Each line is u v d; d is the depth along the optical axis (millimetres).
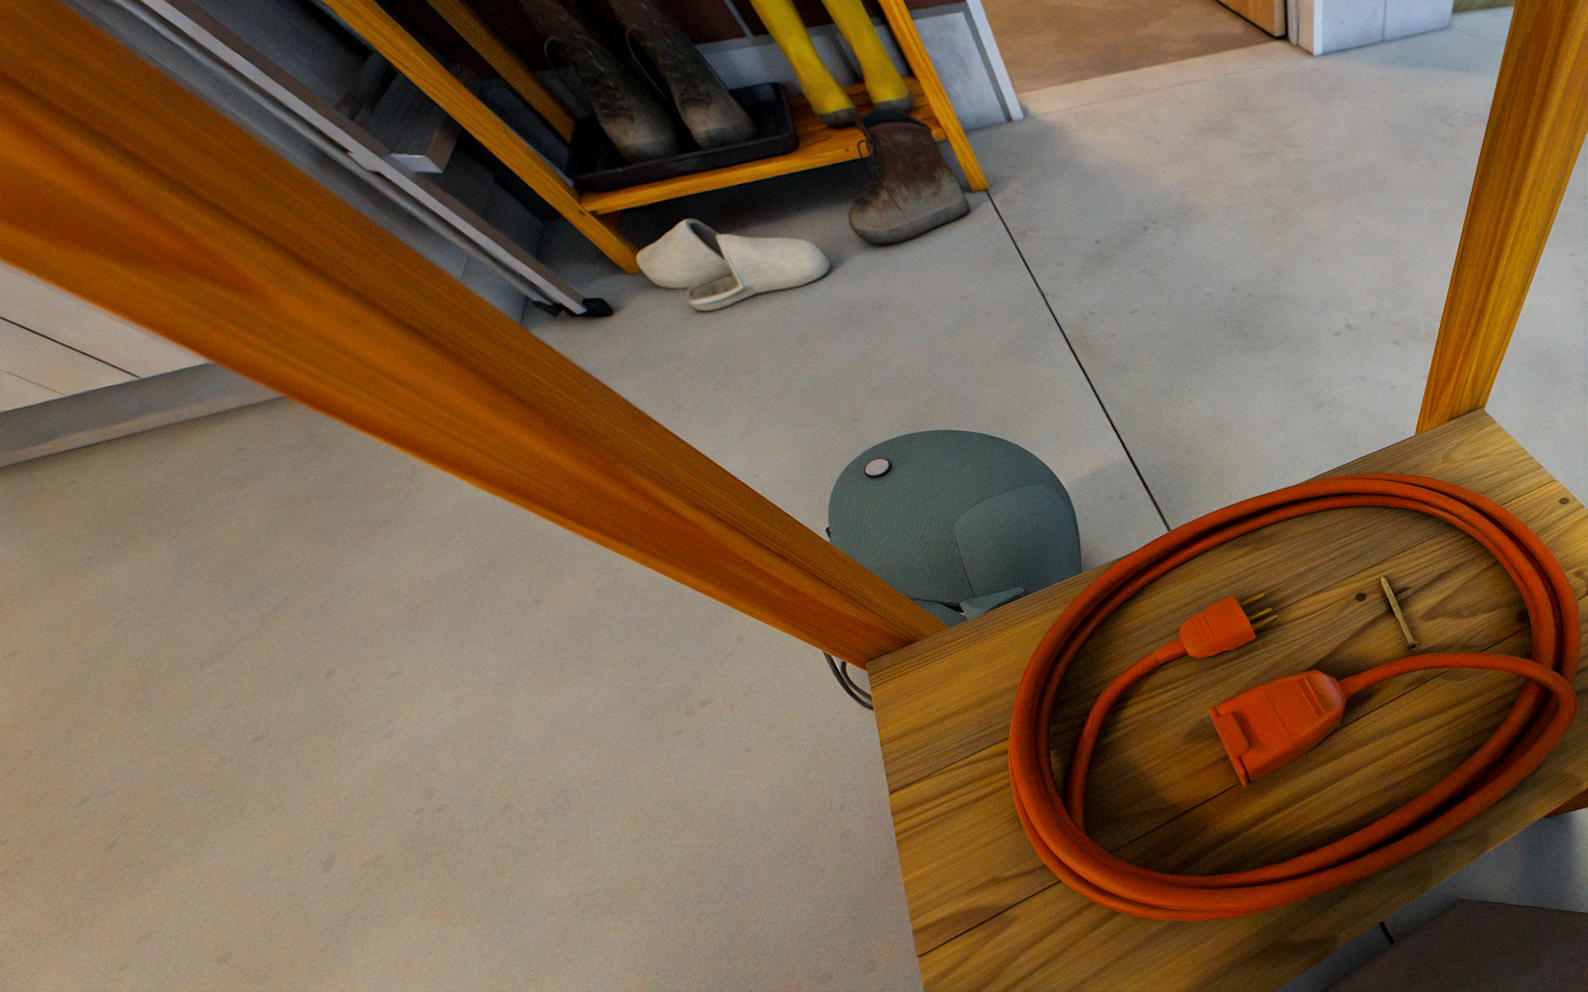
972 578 485
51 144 99
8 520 740
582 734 594
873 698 292
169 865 533
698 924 507
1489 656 273
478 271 917
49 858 536
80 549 717
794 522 252
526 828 548
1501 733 254
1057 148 1257
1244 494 755
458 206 805
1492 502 327
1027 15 1687
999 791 269
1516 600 320
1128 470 777
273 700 614
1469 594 322
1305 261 1031
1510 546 315
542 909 513
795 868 529
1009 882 249
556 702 612
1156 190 1162
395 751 586
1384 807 264
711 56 1052
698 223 973
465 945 499
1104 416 830
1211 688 294
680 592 681
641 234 1085
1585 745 279
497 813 555
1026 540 508
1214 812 264
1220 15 1681
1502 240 286
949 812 264
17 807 559
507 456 163
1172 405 842
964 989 230
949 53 1194
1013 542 498
